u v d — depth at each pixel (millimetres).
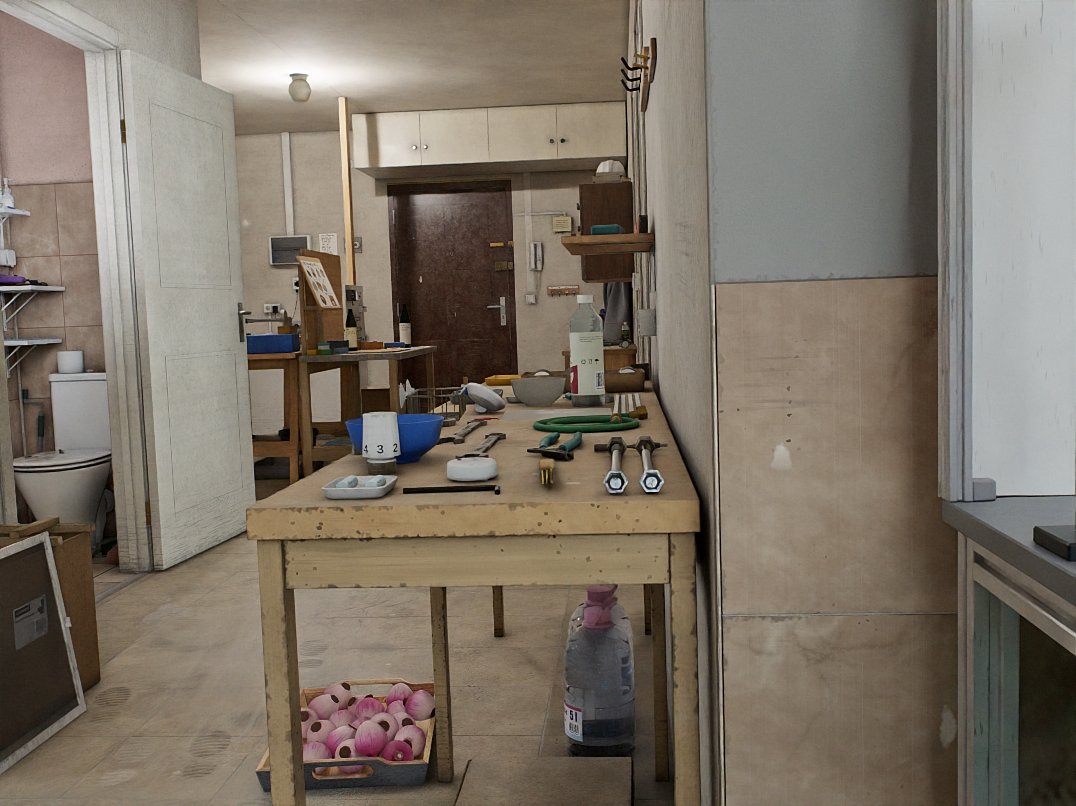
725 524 1069
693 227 1278
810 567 1066
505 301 8947
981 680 892
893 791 1080
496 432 1869
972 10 902
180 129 4505
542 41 6219
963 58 878
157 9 4519
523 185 8848
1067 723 1060
